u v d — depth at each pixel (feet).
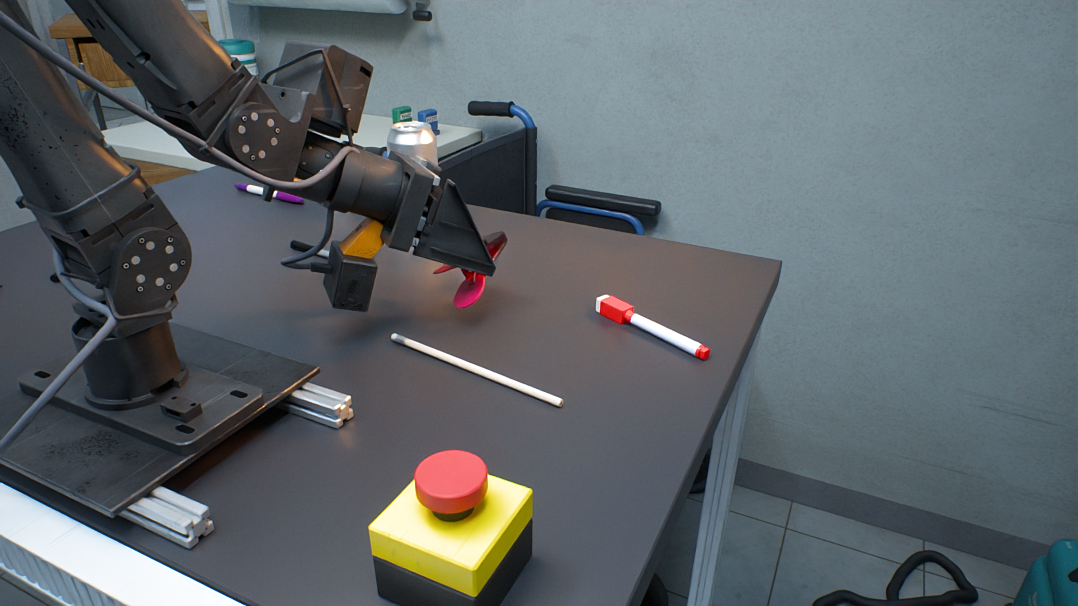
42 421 1.645
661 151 4.950
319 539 1.451
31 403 1.708
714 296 2.513
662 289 2.556
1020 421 4.658
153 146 4.864
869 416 5.103
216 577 1.357
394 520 1.261
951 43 3.961
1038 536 4.928
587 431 1.795
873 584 4.947
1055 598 3.821
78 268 1.563
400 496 1.317
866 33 4.120
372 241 2.086
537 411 1.869
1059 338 4.349
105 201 1.458
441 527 1.248
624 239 2.991
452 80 5.425
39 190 1.391
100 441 1.584
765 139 4.615
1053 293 4.260
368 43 5.610
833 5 4.133
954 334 4.611
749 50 4.433
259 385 1.799
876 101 4.245
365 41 5.614
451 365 2.066
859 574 5.026
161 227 1.581
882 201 4.465
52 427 1.625
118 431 1.618
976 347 4.585
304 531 1.470
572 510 1.541
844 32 4.167
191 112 1.567
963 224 4.319
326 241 2.046
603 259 2.794
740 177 4.789
